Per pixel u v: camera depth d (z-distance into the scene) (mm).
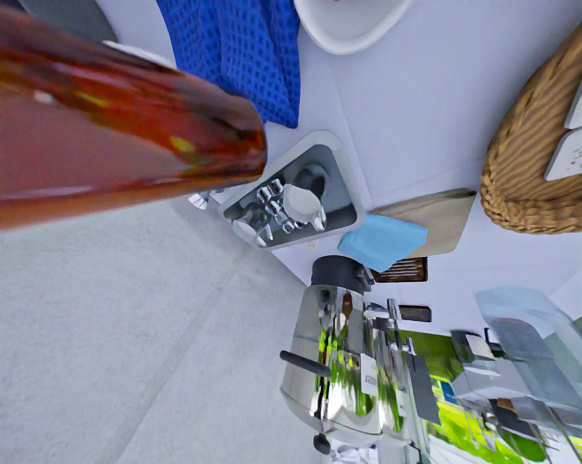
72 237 271
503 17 120
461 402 3254
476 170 198
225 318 467
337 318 304
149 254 354
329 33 135
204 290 435
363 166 233
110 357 280
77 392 247
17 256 228
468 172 202
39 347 230
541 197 197
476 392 1810
